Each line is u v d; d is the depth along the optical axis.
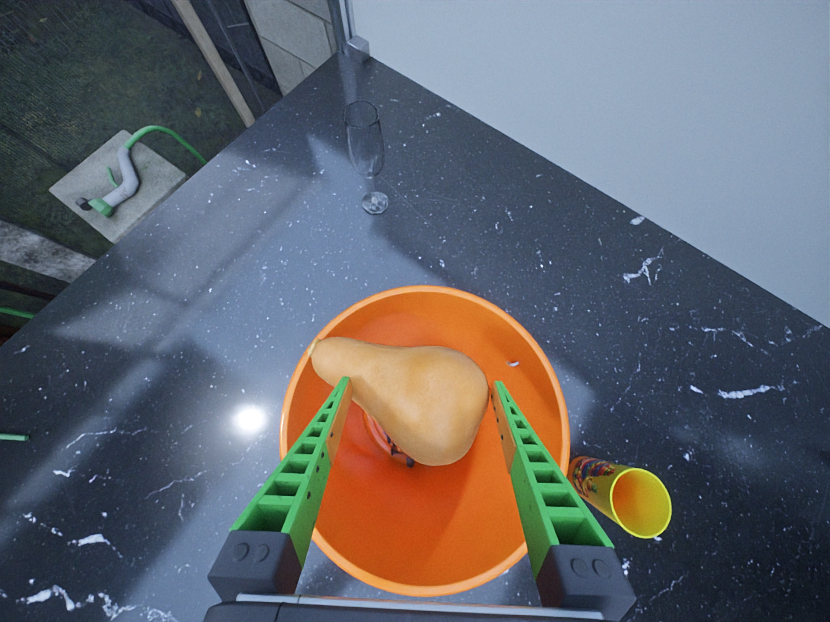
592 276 0.611
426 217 0.640
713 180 0.520
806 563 0.481
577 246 0.629
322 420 0.145
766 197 0.491
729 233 0.571
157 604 0.449
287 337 0.564
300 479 0.112
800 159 0.431
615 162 0.600
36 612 0.442
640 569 0.475
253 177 0.658
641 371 0.561
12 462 0.496
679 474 0.514
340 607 0.075
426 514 0.344
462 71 0.647
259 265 0.602
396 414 0.157
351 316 0.299
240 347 0.557
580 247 0.629
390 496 0.375
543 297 0.597
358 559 0.247
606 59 0.480
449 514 0.336
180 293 0.583
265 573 0.086
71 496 0.485
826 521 0.498
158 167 0.900
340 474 0.339
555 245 0.629
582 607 0.085
